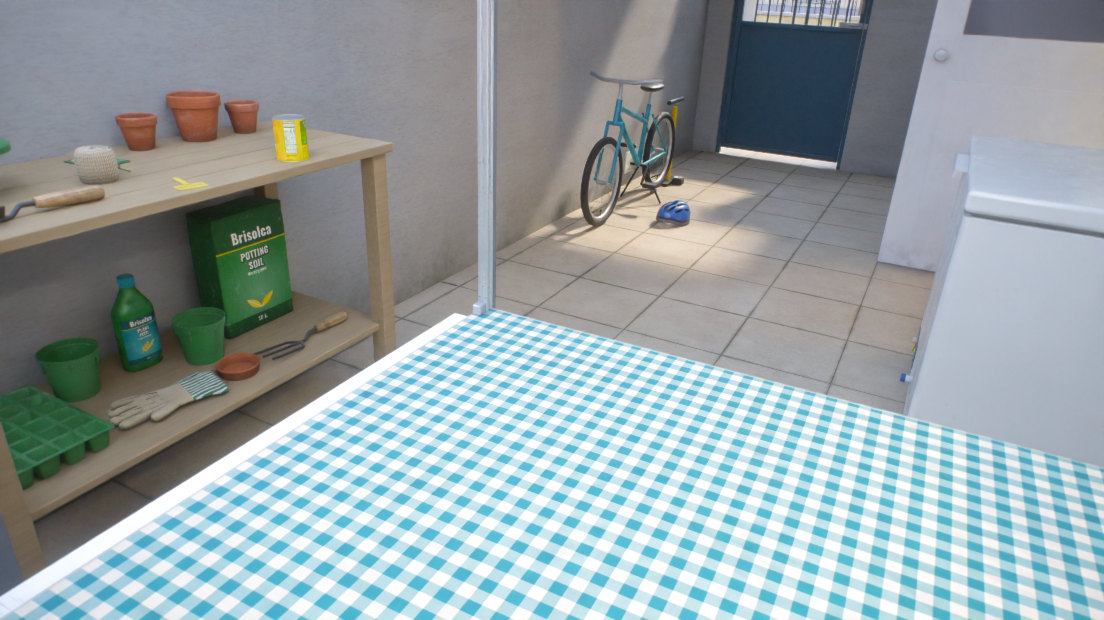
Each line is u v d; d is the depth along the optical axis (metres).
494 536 0.806
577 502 0.864
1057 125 3.201
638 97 4.859
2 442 1.296
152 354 1.901
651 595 0.738
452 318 1.319
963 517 0.868
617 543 0.804
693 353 2.752
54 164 1.662
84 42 1.734
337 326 2.170
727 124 5.971
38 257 1.751
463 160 3.230
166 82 1.936
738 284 3.408
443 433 0.983
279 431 0.977
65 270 1.814
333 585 0.733
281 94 2.276
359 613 0.702
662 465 0.938
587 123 4.260
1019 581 0.776
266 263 2.109
